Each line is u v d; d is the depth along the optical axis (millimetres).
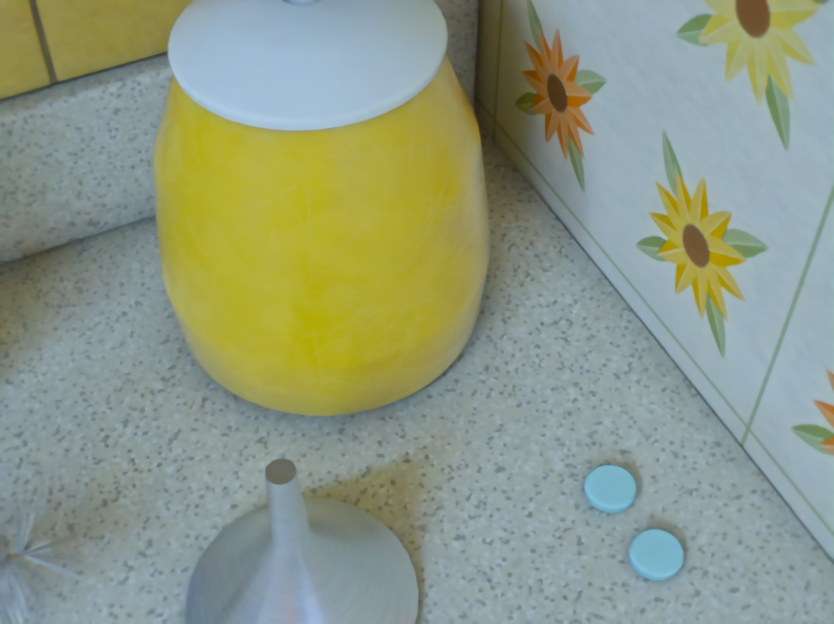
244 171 465
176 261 521
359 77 452
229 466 544
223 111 451
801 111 429
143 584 500
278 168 460
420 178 481
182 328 561
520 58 643
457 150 498
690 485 535
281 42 453
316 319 501
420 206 485
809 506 512
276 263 481
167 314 612
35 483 537
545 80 623
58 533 518
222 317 516
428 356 546
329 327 505
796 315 476
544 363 588
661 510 526
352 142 458
